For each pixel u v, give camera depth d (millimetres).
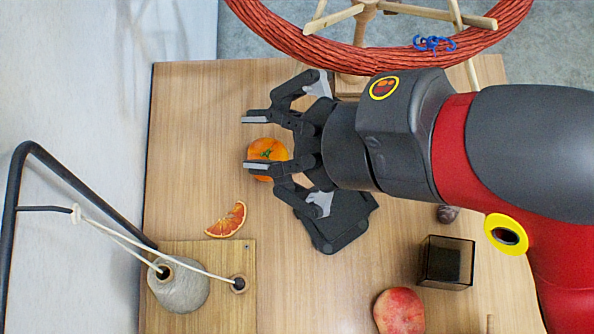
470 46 617
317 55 612
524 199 328
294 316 928
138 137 983
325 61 614
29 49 560
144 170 1018
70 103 672
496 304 935
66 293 638
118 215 735
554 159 310
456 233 978
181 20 1406
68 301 643
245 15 633
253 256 944
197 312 911
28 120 557
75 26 690
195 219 984
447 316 928
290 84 493
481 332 918
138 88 990
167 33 1239
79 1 704
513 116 332
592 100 318
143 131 1019
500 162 331
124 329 855
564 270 369
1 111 501
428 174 377
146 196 998
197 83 1076
